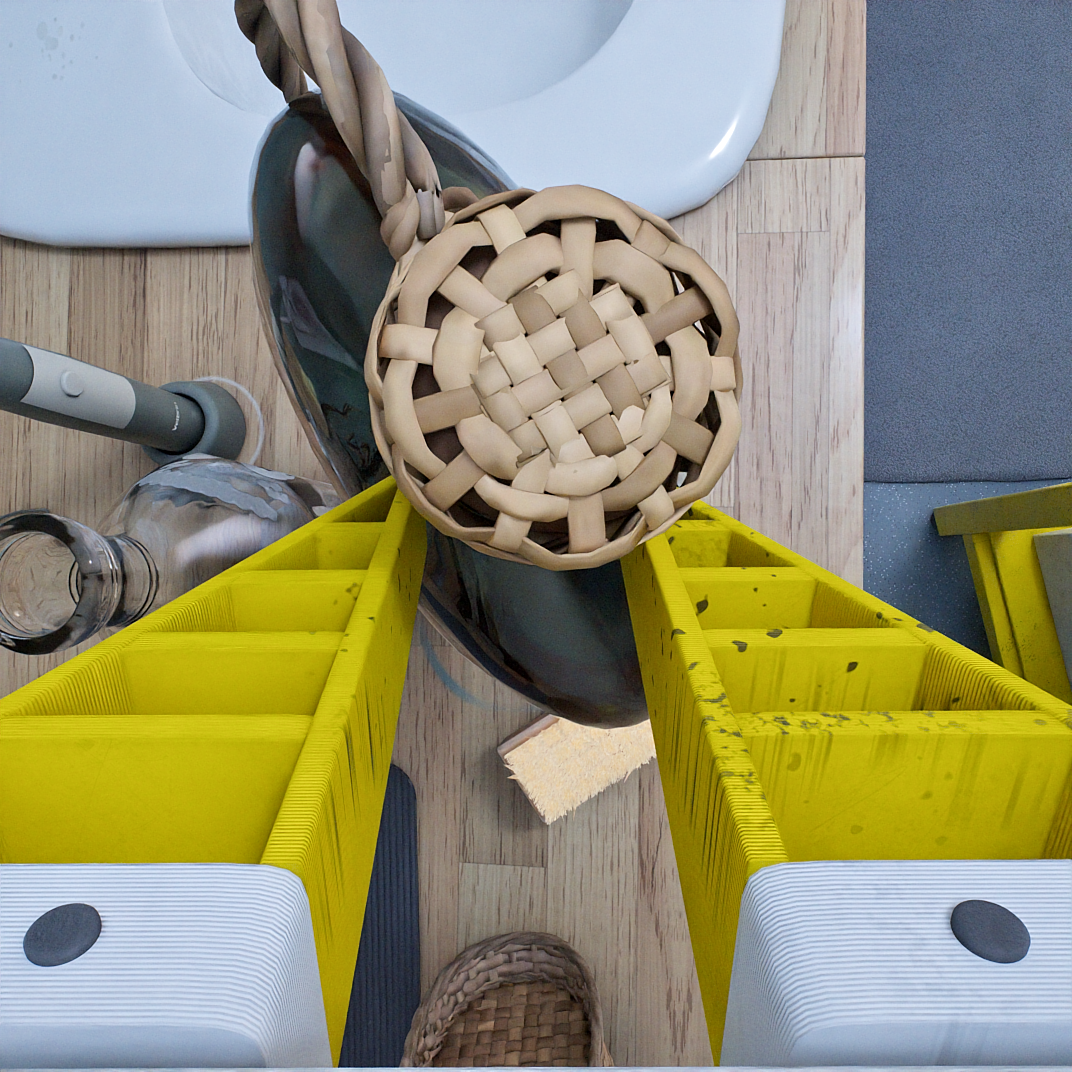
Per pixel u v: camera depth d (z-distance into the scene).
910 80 1.298
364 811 0.087
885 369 1.288
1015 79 1.279
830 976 0.055
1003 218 1.275
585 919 0.432
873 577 1.285
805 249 0.431
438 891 0.441
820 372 0.428
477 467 0.087
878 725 0.078
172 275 0.471
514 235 0.086
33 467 0.476
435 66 0.571
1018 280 1.268
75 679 0.087
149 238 0.458
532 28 0.564
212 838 0.082
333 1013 0.073
